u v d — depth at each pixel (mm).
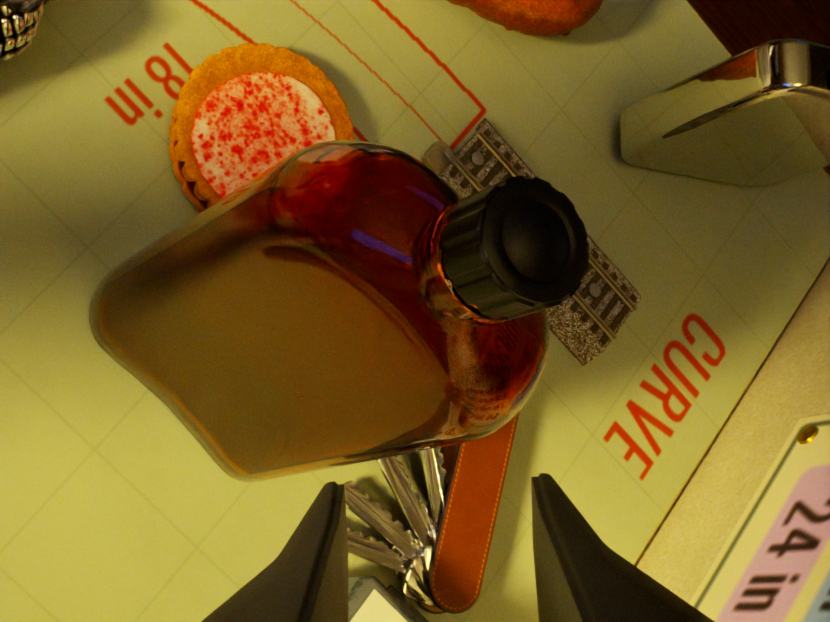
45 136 503
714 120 575
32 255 493
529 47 621
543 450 585
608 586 174
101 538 486
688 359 633
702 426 630
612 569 178
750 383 657
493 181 586
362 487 540
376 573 536
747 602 523
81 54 516
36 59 507
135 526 493
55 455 484
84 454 489
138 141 520
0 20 460
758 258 666
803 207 687
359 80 573
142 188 518
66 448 486
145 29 530
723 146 607
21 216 493
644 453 611
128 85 523
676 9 669
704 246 650
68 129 508
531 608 568
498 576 563
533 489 210
